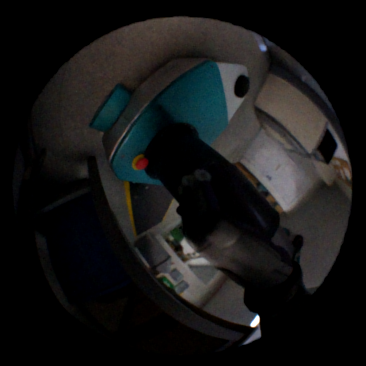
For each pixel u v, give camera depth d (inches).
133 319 9.17
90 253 6.84
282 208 85.81
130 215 33.78
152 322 8.09
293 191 67.37
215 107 9.58
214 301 54.88
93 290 3.96
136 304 19.90
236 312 27.05
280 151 68.65
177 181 7.95
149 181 12.58
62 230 6.21
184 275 79.35
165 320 9.44
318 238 18.42
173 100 6.33
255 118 44.89
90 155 11.35
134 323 7.14
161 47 4.40
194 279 78.32
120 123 6.94
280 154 69.95
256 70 12.66
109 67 3.95
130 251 6.85
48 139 3.98
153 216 50.73
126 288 15.93
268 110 26.52
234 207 6.01
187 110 7.95
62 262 3.70
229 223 2.06
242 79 6.62
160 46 4.18
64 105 3.44
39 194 5.10
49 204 4.88
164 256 61.49
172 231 156.53
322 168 23.52
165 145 8.50
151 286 5.41
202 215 2.46
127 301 27.63
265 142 78.01
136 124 6.21
